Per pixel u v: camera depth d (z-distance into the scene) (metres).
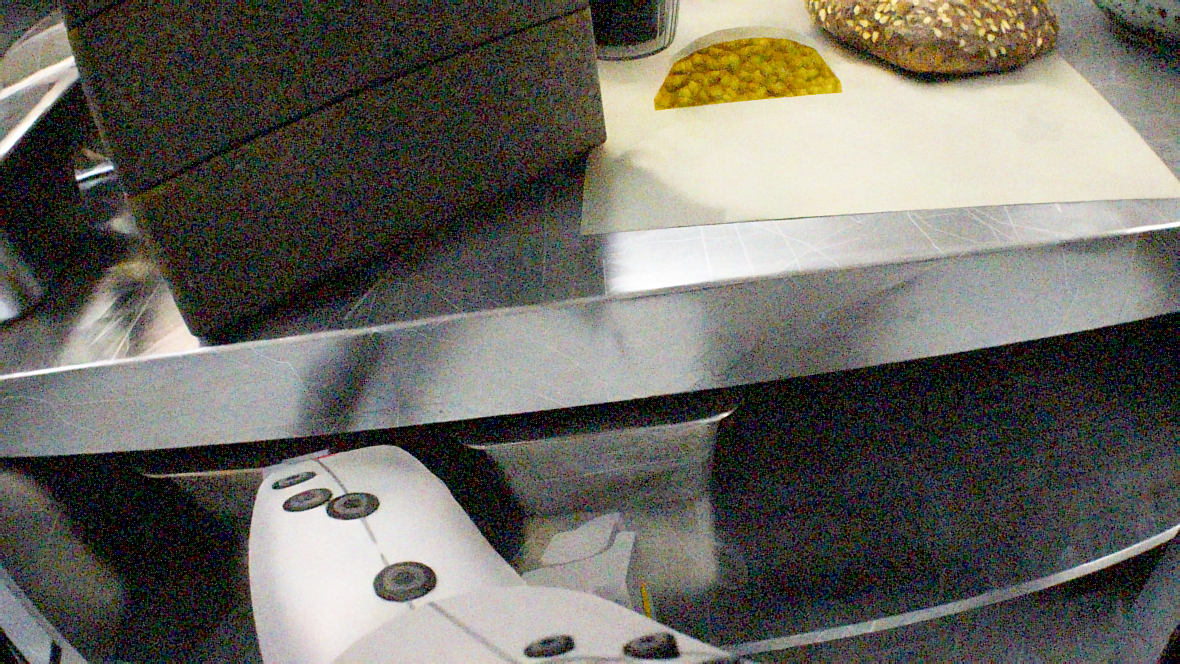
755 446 0.554
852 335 0.228
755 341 0.228
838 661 0.681
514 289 0.223
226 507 0.507
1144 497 0.454
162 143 0.185
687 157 0.268
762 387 0.597
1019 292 0.222
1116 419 0.513
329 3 0.196
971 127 0.264
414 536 0.110
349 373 0.228
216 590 0.505
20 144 0.236
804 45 0.291
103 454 0.512
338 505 0.116
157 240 0.196
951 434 0.534
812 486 0.520
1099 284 0.221
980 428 0.533
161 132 0.184
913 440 0.536
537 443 0.450
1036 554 0.445
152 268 0.262
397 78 0.218
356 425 0.241
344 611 0.095
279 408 0.236
